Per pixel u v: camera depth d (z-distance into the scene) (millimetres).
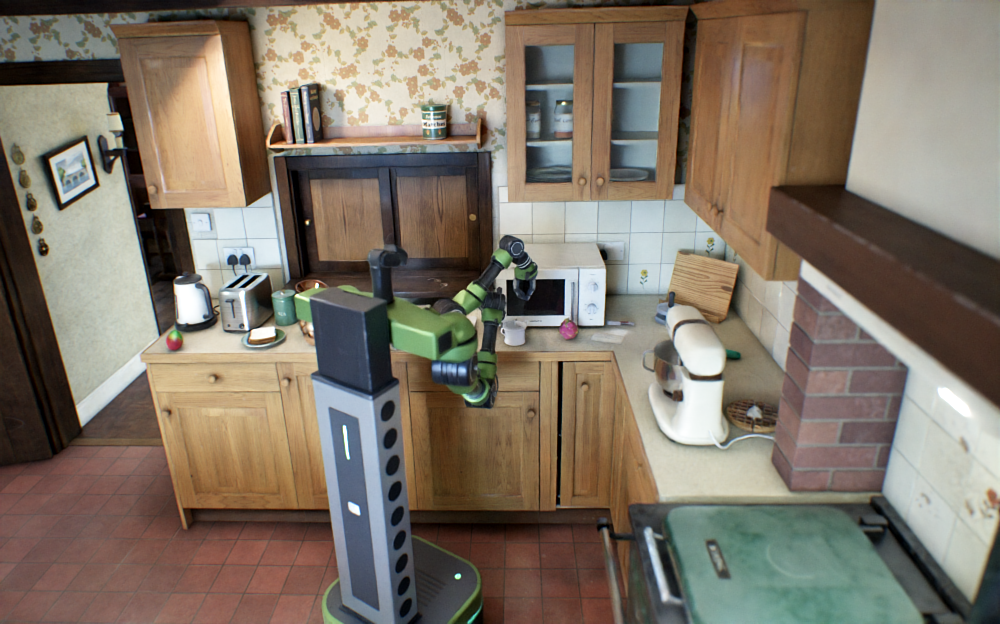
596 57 2499
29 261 3419
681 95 2830
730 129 2050
